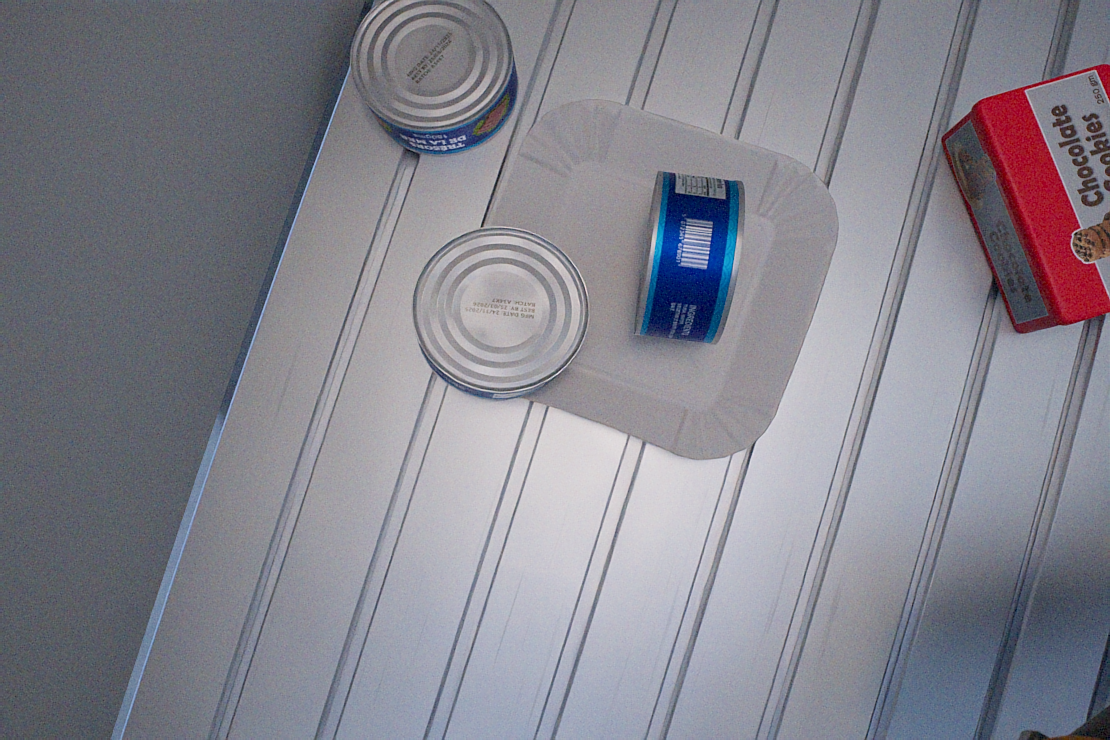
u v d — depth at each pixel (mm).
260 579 440
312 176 459
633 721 429
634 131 445
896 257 461
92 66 271
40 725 360
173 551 1255
